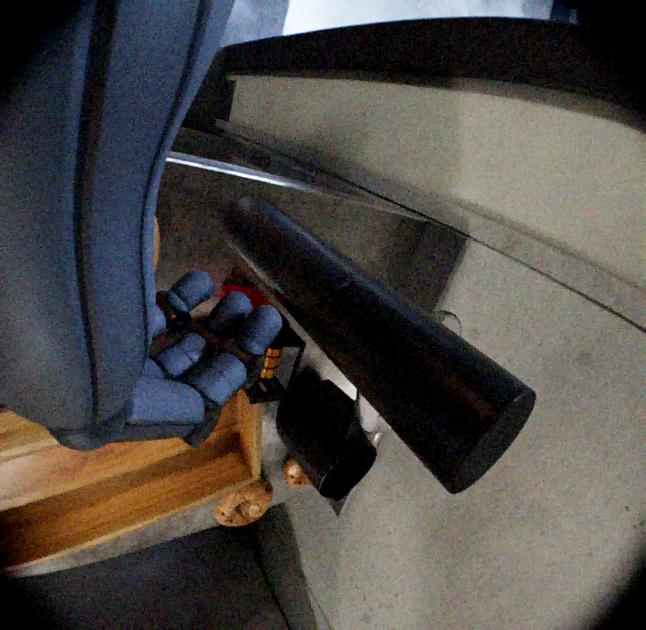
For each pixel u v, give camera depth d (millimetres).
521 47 311
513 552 348
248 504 483
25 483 280
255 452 371
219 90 986
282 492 549
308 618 688
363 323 157
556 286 314
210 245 287
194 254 283
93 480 322
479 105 370
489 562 371
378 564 518
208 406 89
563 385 311
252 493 455
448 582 415
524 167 336
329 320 172
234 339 109
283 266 209
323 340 179
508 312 354
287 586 755
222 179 265
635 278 263
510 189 349
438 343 138
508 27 318
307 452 379
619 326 272
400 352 141
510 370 354
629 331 265
